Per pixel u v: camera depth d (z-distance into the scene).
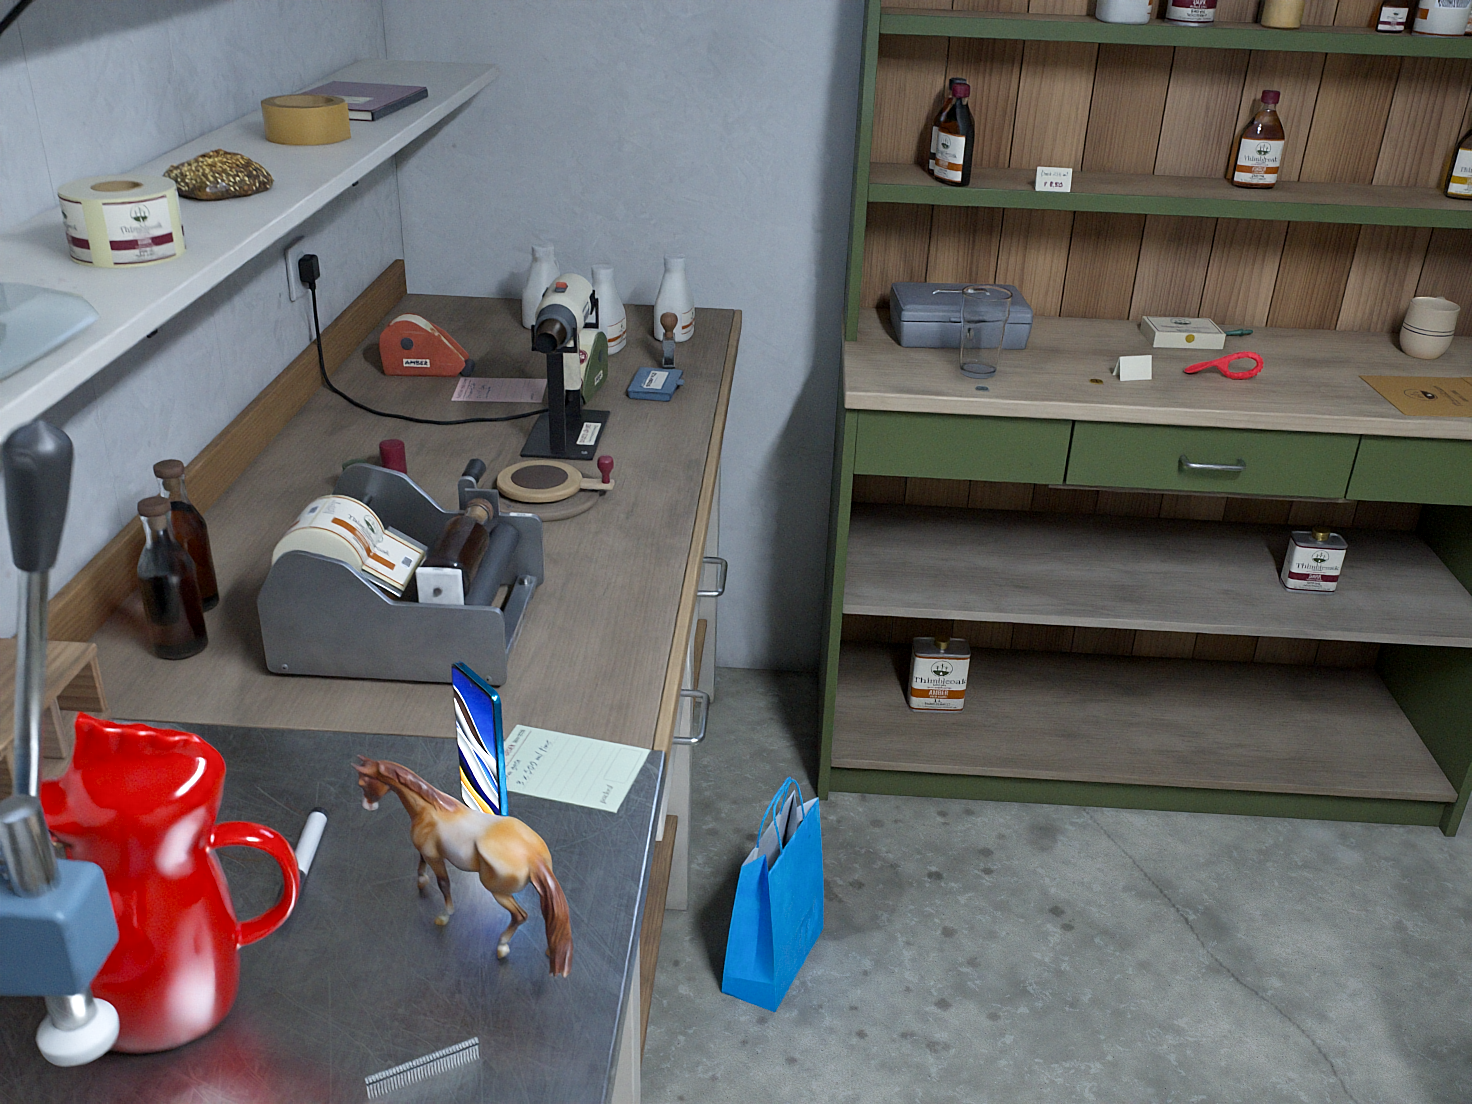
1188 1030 2.254
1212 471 2.376
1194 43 2.315
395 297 2.641
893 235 2.673
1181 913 2.502
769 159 2.631
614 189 2.673
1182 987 2.339
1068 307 2.724
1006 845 2.655
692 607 1.680
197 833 0.963
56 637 1.471
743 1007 2.265
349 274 2.430
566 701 1.468
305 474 1.952
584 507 1.869
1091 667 3.047
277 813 1.286
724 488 2.969
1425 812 2.736
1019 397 2.323
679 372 2.328
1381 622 2.561
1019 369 2.447
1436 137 2.536
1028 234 2.659
